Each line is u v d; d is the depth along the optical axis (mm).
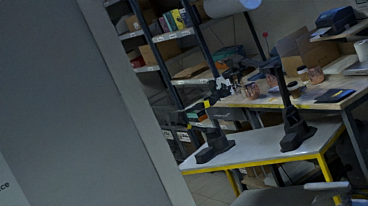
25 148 1196
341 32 3539
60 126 1227
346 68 3409
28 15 1196
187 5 4459
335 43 3901
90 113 1255
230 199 4794
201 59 5748
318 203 3353
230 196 4853
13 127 1186
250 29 4705
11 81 1183
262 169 4435
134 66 5987
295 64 3858
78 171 1245
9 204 1182
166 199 1335
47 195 1217
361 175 3811
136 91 1288
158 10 5717
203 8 4706
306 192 3553
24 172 1196
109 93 1272
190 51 5525
